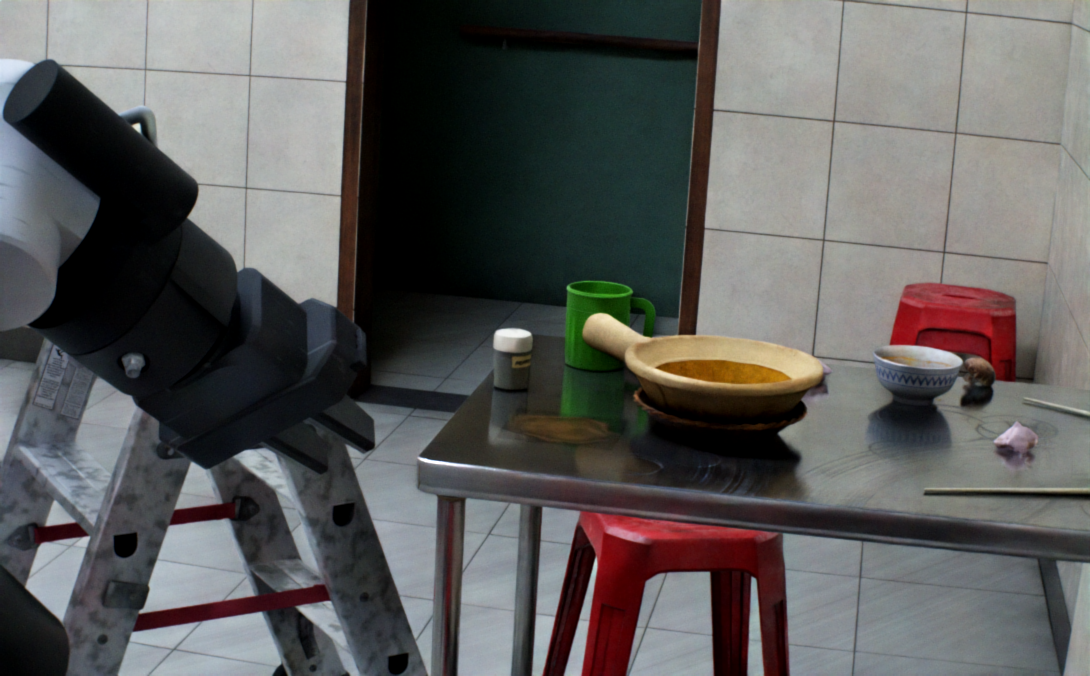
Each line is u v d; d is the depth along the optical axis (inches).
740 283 174.36
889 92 167.34
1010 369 156.18
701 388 74.44
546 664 110.88
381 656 95.48
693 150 172.20
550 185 231.36
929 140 167.67
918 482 72.98
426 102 231.89
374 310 226.05
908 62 166.34
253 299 33.33
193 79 180.05
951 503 70.44
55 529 99.16
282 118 179.22
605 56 226.14
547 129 229.73
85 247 30.34
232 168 181.47
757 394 74.46
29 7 181.66
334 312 34.34
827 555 147.81
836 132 169.19
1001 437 78.56
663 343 81.56
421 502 155.04
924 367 87.27
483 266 235.56
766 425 75.67
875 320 172.66
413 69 231.19
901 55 166.31
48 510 98.83
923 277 170.80
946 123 166.98
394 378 194.66
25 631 13.33
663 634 129.49
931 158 168.02
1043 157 165.92
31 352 190.81
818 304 173.44
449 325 220.50
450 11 228.51
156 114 181.68
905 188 169.16
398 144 233.90
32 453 95.92
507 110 230.14
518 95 229.41
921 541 69.20
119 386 32.53
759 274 173.80
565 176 230.72
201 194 182.75
